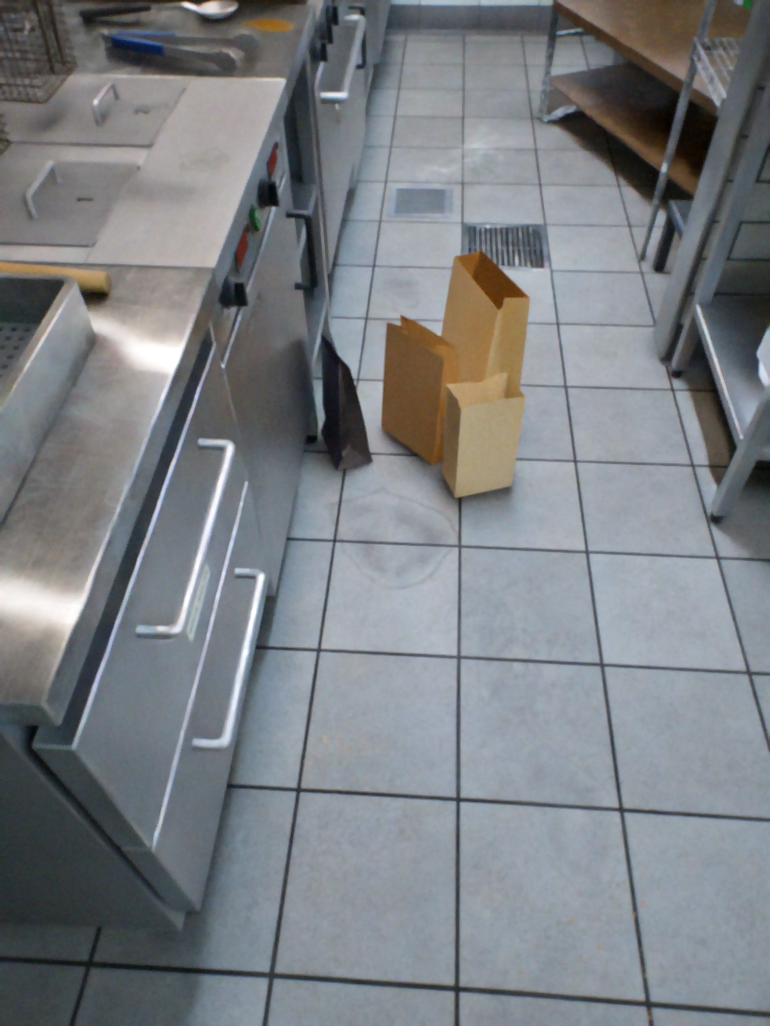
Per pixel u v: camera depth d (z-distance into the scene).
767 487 1.928
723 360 1.863
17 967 1.259
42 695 0.583
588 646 1.635
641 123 2.928
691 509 1.883
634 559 1.785
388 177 3.020
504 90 3.555
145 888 0.989
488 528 1.850
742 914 1.298
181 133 1.220
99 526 0.692
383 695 1.564
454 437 1.806
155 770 0.870
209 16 1.547
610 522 1.858
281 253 1.460
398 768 1.465
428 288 2.519
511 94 3.525
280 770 1.464
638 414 2.109
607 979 1.238
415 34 4.033
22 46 1.466
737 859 1.354
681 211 2.362
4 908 1.102
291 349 1.599
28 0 1.118
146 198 1.085
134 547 0.809
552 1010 1.211
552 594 1.723
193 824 1.028
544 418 2.103
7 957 1.270
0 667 0.599
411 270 2.589
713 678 1.583
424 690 1.571
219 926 1.293
